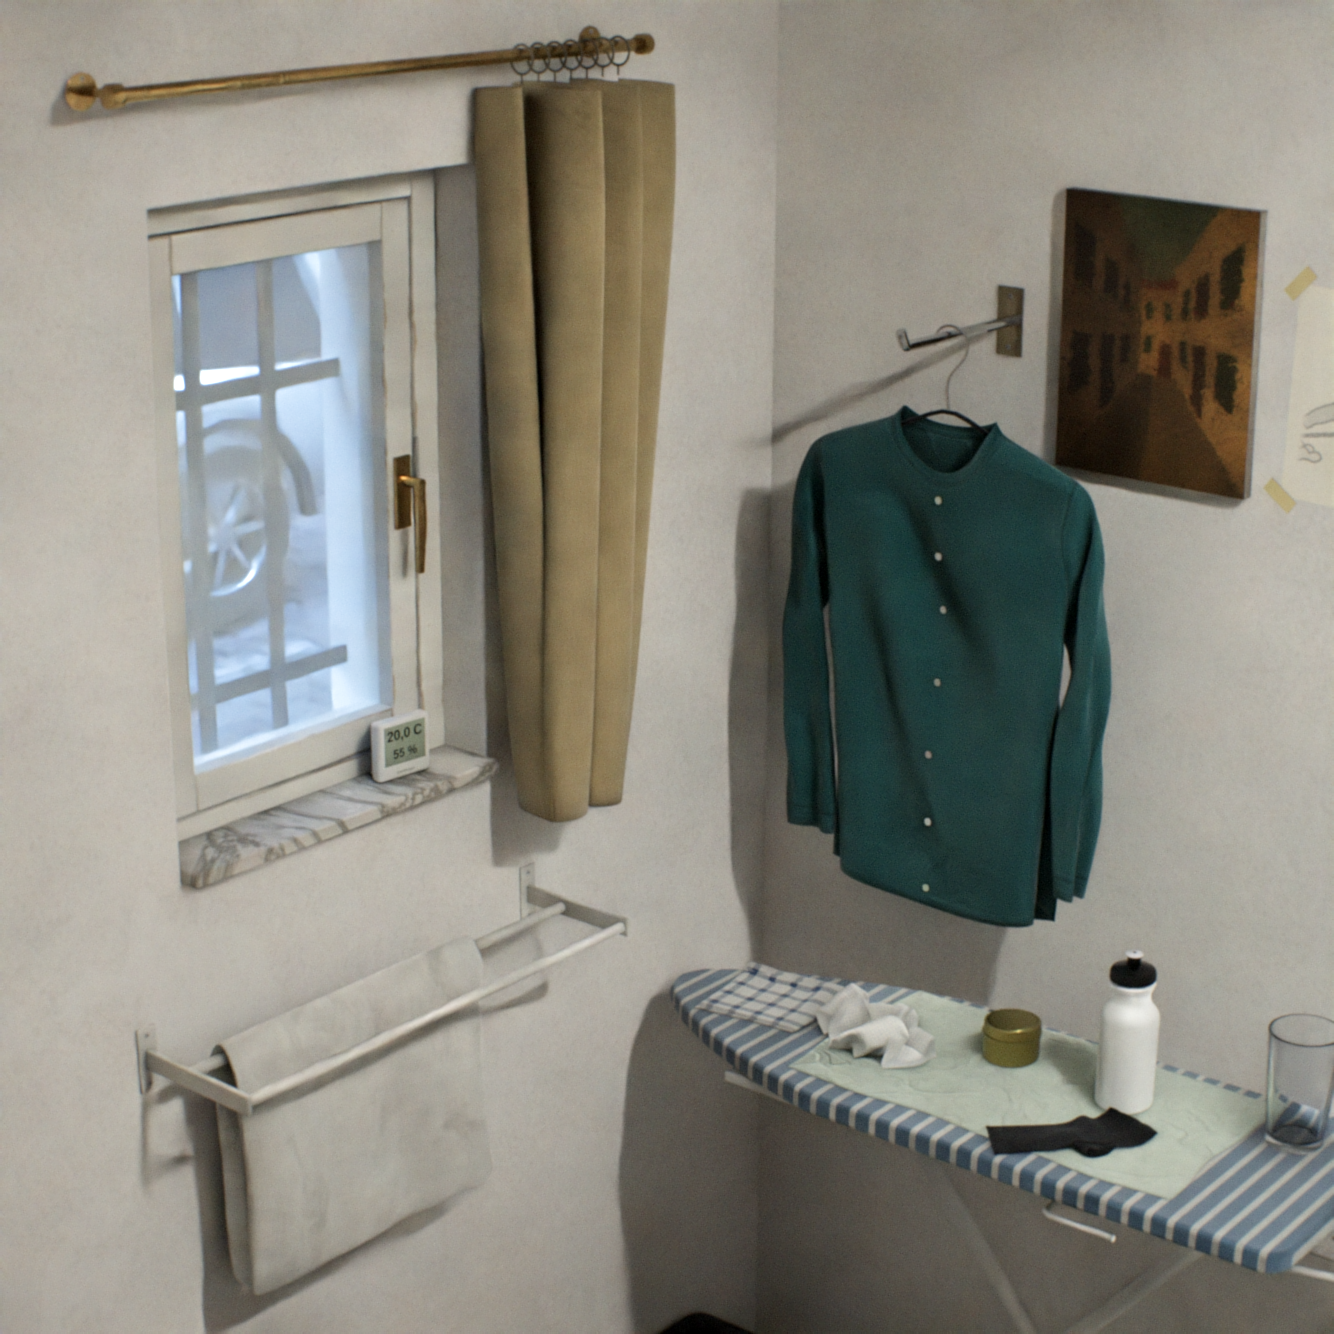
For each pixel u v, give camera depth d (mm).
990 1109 3185
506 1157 3441
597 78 3104
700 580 3529
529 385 3045
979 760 3306
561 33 3095
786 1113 3872
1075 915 3457
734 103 3383
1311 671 3149
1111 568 3297
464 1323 3438
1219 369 3113
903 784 3407
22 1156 2764
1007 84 3225
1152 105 3104
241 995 2989
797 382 3543
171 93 2543
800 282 3500
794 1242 3925
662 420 3396
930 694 3337
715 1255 3890
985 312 3326
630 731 3473
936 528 3266
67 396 2620
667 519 3446
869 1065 3300
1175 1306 3498
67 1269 2847
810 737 3491
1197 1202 2962
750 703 3677
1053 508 3152
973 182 3291
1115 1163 3052
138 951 2847
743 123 3406
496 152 2975
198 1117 2970
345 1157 3047
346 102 2843
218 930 2940
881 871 3459
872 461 3311
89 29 2544
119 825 2791
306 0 2765
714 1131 3820
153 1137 2918
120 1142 2878
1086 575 3133
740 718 3665
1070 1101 3206
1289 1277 3369
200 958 2925
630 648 3196
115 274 2638
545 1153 3507
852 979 3729
